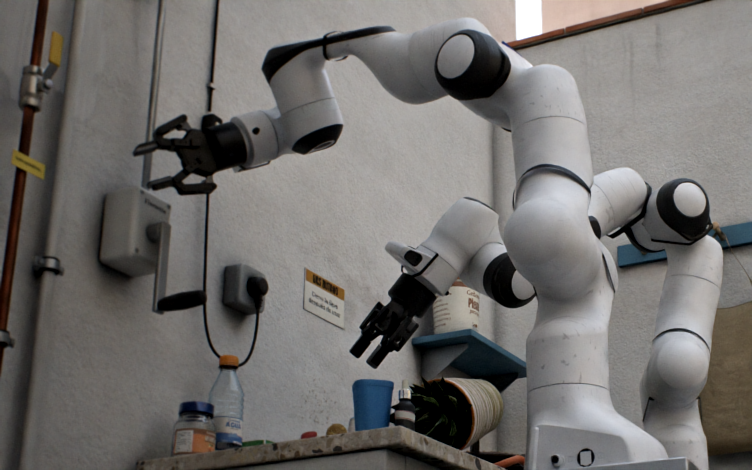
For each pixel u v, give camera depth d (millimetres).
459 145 3378
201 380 2171
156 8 2218
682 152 3340
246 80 2453
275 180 2494
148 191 2006
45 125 1912
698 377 2135
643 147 3394
